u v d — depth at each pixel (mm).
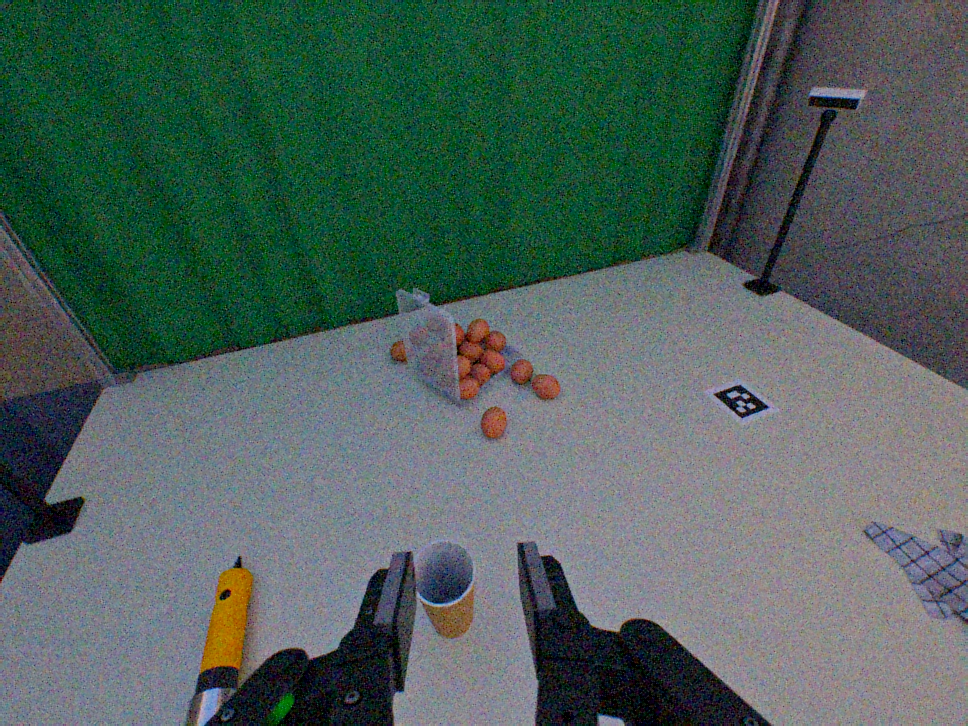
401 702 447
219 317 936
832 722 413
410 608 138
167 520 633
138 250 806
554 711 81
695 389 802
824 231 1279
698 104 1029
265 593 543
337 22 715
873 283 1183
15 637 510
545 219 1074
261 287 930
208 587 552
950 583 501
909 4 968
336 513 631
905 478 627
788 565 538
